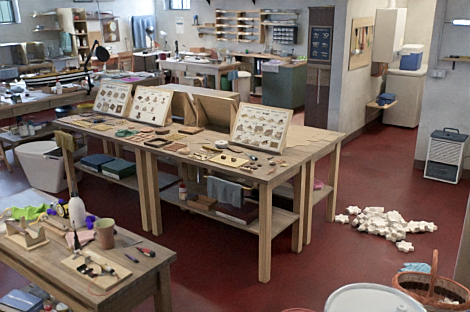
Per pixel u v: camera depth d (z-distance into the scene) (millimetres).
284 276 3026
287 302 2767
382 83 6482
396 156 5281
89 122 3921
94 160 4071
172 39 9910
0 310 2471
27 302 2401
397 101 6267
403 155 5312
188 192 3559
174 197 3472
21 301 2410
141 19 9483
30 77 5028
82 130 3711
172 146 3238
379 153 5388
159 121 3743
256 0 8291
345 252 3303
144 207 3552
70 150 3788
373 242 3434
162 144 3253
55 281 1743
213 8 8960
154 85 6400
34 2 7689
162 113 3742
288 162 2919
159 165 5072
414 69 6150
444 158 4461
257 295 2835
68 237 1987
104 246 1909
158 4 9862
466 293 2427
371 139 5922
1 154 5192
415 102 6166
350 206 3958
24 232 1899
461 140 4301
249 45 8683
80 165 4164
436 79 4511
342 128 5547
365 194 4272
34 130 5302
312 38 5267
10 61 7271
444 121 4582
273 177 2678
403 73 6152
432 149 4496
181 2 9655
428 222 3729
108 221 1941
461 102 4430
